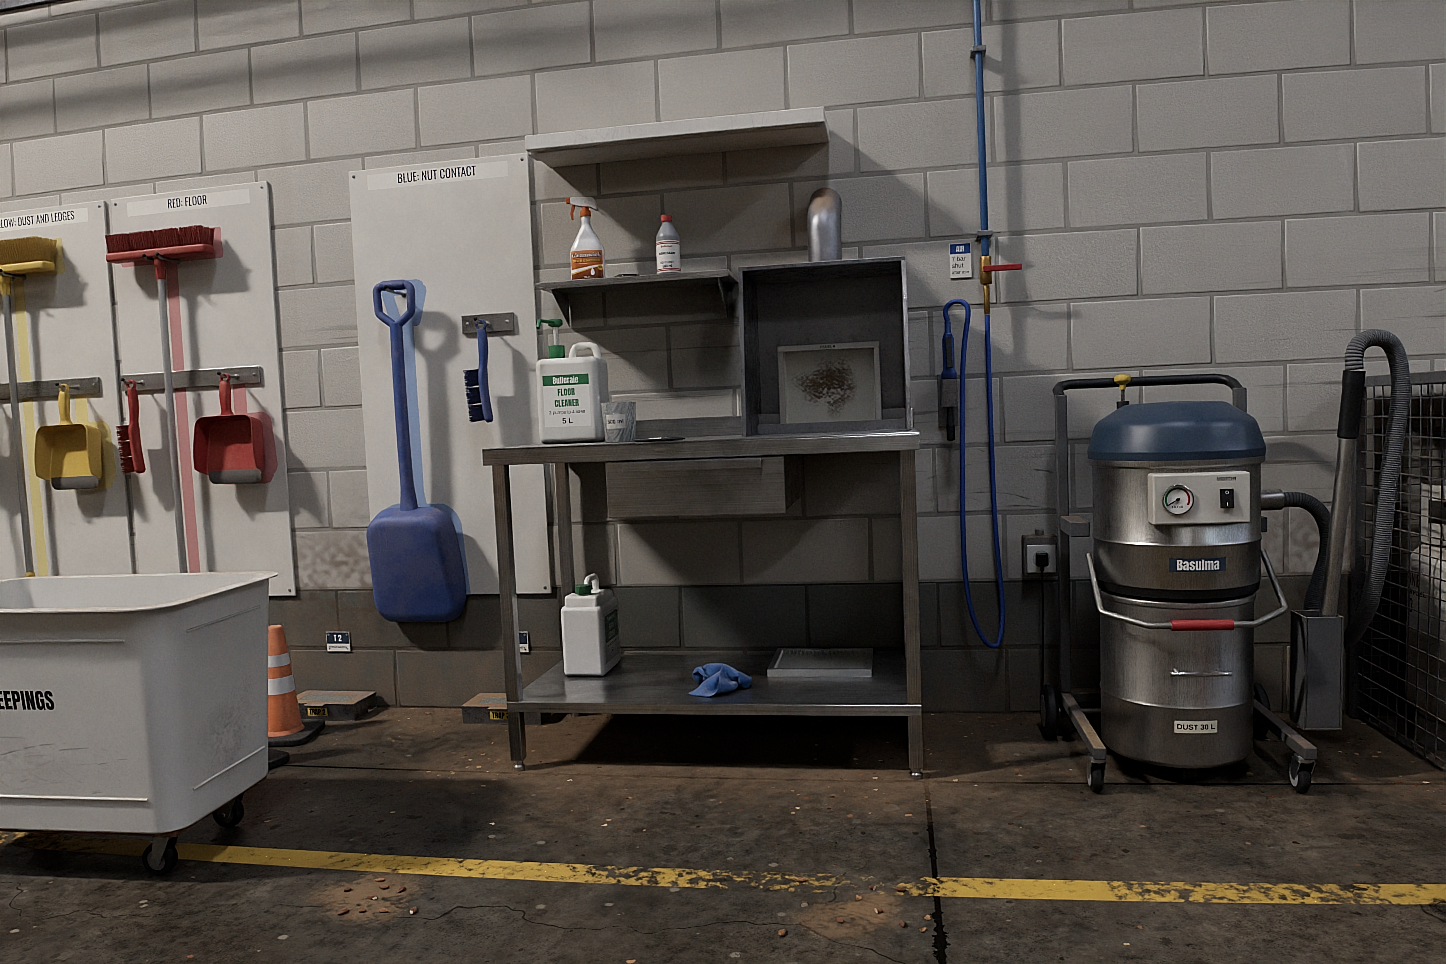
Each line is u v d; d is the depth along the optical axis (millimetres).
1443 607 2421
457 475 3250
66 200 3439
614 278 2912
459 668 3317
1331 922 1703
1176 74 2786
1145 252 2841
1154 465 2293
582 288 3022
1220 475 2233
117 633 1972
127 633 1969
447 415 3239
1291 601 2847
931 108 2912
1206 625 2255
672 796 2470
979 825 2210
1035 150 2871
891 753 2713
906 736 2850
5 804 2058
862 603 3065
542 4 3088
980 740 2783
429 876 2068
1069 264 2880
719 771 2634
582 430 2827
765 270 2715
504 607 2660
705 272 2864
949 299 2947
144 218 3377
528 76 3114
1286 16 2722
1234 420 2277
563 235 3136
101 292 3430
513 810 2417
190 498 3431
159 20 3321
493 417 3212
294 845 2246
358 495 3329
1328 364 2779
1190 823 2155
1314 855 1962
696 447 2502
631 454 2532
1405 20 2668
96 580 2451
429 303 3219
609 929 1821
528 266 3151
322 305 3298
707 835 2226
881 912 1837
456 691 3325
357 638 3373
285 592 3395
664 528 3155
